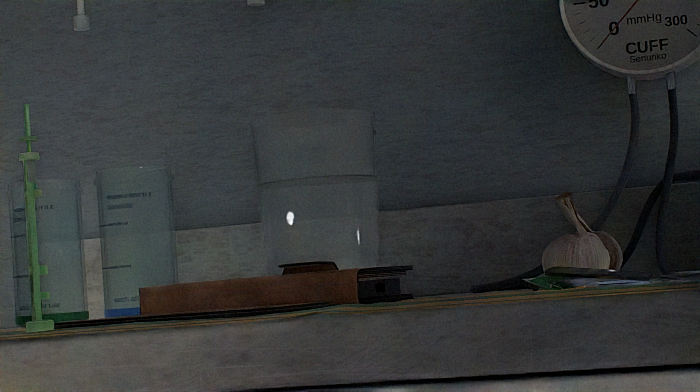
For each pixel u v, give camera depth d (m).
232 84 1.254
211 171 1.256
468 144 1.188
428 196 1.196
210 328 0.692
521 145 1.175
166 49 1.275
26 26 1.319
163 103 1.273
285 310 0.789
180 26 1.272
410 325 0.662
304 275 0.884
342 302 0.868
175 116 1.269
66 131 1.301
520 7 1.181
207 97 1.261
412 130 1.203
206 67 1.263
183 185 1.264
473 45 1.191
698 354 0.622
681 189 1.121
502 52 1.184
